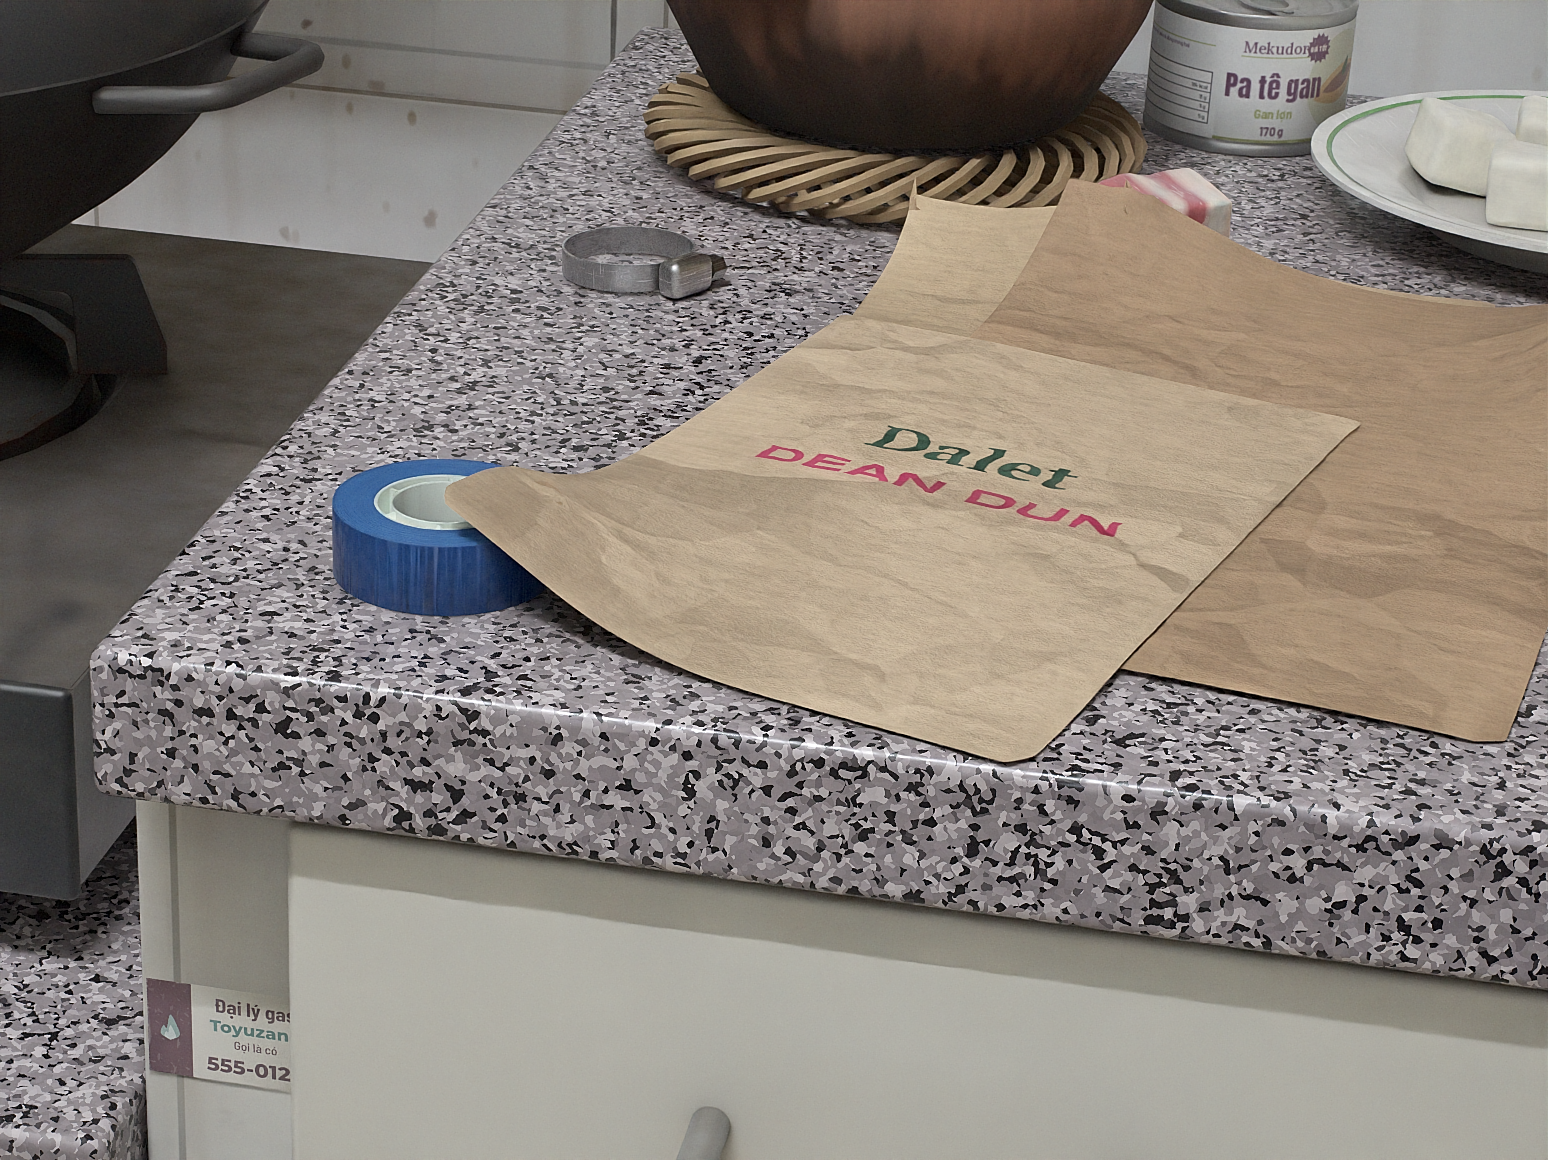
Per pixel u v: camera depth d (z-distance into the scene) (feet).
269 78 3.180
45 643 3.029
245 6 3.568
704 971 2.670
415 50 4.525
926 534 2.883
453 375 3.215
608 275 3.439
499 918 2.686
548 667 2.637
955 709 2.593
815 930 2.636
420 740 2.601
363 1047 2.762
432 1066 2.757
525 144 4.550
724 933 2.652
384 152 4.594
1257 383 3.276
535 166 3.841
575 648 2.671
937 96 3.637
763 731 2.554
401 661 2.634
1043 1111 2.664
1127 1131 2.657
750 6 3.620
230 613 2.700
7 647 3.018
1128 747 2.558
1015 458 3.054
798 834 2.572
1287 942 2.531
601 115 4.042
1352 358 3.360
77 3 3.828
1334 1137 2.624
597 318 3.382
